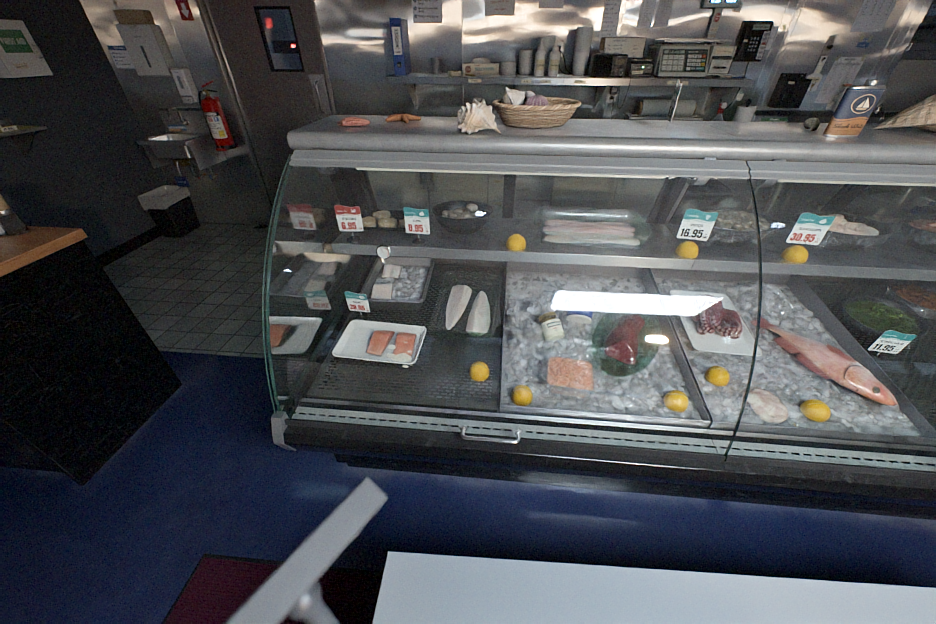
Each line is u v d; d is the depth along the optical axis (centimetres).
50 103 264.3
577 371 113.4
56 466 145.9
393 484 155.5
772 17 247.0
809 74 263.1
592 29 242.6
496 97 290.1
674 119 272.0
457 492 152.8
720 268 118.6
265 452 167.6
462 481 156.6
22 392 132.9
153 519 144.0
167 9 276.3
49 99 263.6
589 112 290.2
